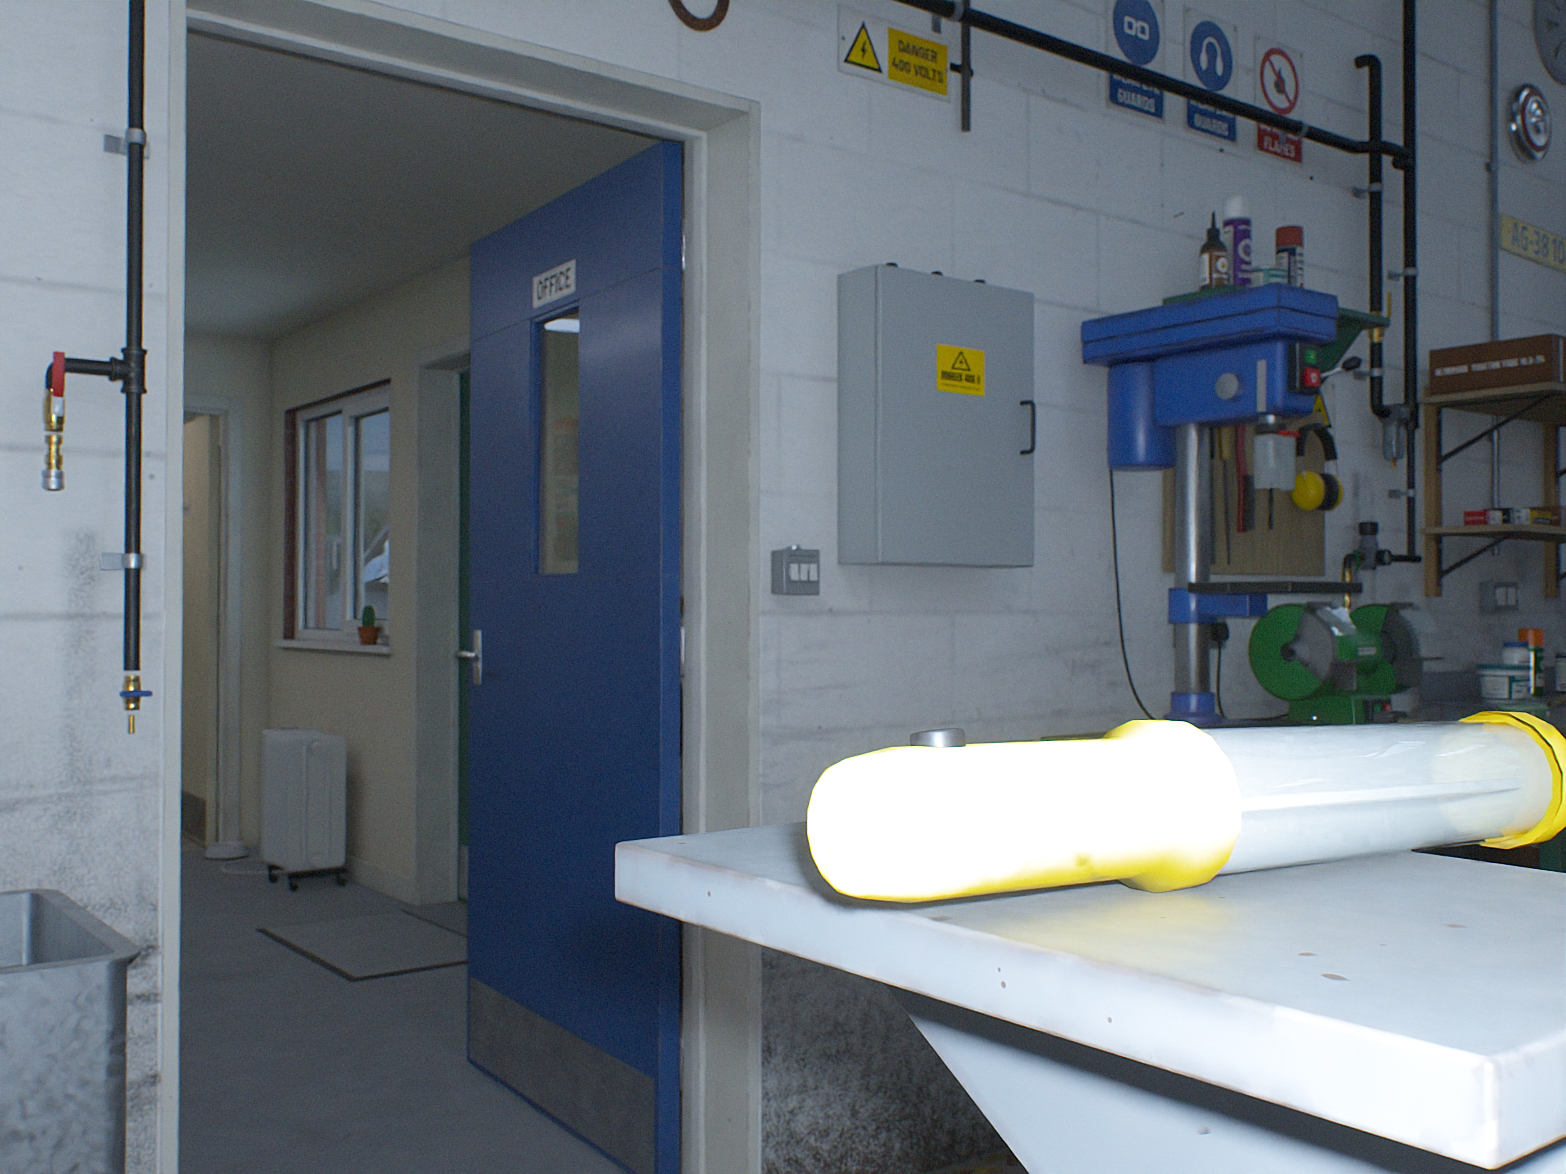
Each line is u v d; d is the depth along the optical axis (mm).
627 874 488
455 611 5680
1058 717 3208
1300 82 3780
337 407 6465
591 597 3105
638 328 2938
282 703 6834
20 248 1976
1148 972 320
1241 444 3531
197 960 4722
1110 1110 422
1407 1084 271
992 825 353
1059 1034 338
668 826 2856
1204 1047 306
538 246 3348
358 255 5296
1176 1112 404
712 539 2799
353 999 4257
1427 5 4165
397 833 5763
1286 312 2840
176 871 2090
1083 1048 430
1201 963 328
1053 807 365
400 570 5764
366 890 5887
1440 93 4204
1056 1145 438
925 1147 2957
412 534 5646
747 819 2701
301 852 5900
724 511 2768
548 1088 3260
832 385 2830
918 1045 2948
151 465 2075
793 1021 2757
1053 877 374
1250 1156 385
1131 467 3168
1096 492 3290
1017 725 3130
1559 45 4645
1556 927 365
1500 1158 259
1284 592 2825
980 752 367
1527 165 4511
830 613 2821
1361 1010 290
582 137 3958
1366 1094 277
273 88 3587
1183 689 3071
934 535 2819
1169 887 402
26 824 1974
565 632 3210
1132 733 408
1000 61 3118
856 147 2872
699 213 2823
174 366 2095
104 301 2039
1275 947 343
